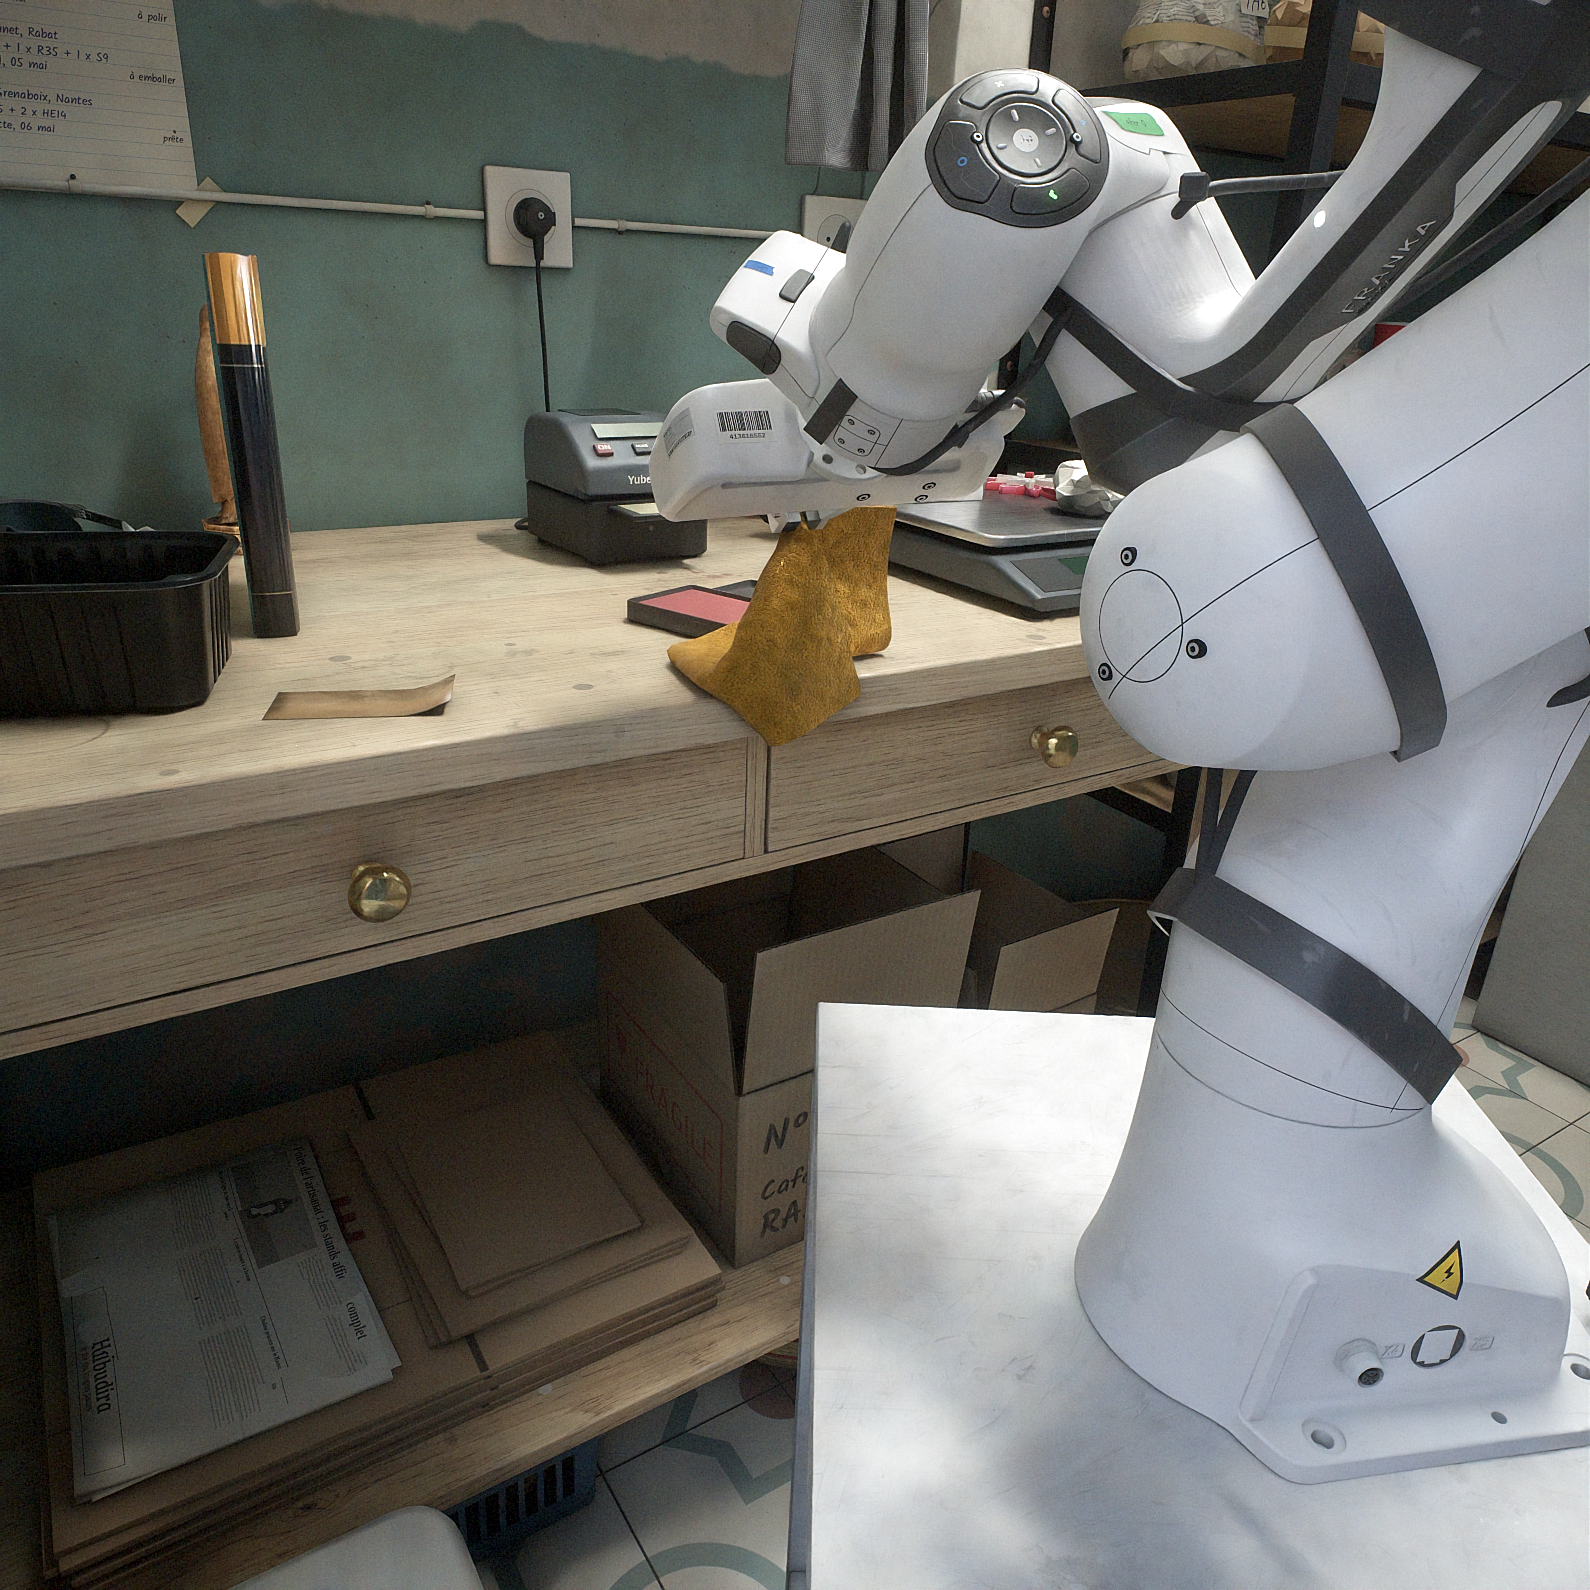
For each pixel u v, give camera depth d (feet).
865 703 2.600
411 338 3.703
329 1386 2.986
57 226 3.144
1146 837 6.622
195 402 3.451
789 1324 3.432
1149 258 1.676
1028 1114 2.228
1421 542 1.097
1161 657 1.192
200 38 3.170
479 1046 4.733
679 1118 3.754
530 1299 3.251
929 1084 2.300
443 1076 4.198
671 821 2.583
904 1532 1.468
